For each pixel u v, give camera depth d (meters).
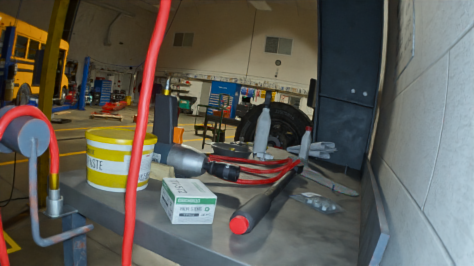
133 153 0.411
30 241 1.834
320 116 1.526
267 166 0.985
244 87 16.139
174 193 0.440
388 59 1.114
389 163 0.658
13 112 0.355
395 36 0.833
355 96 1.403
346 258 0.399
